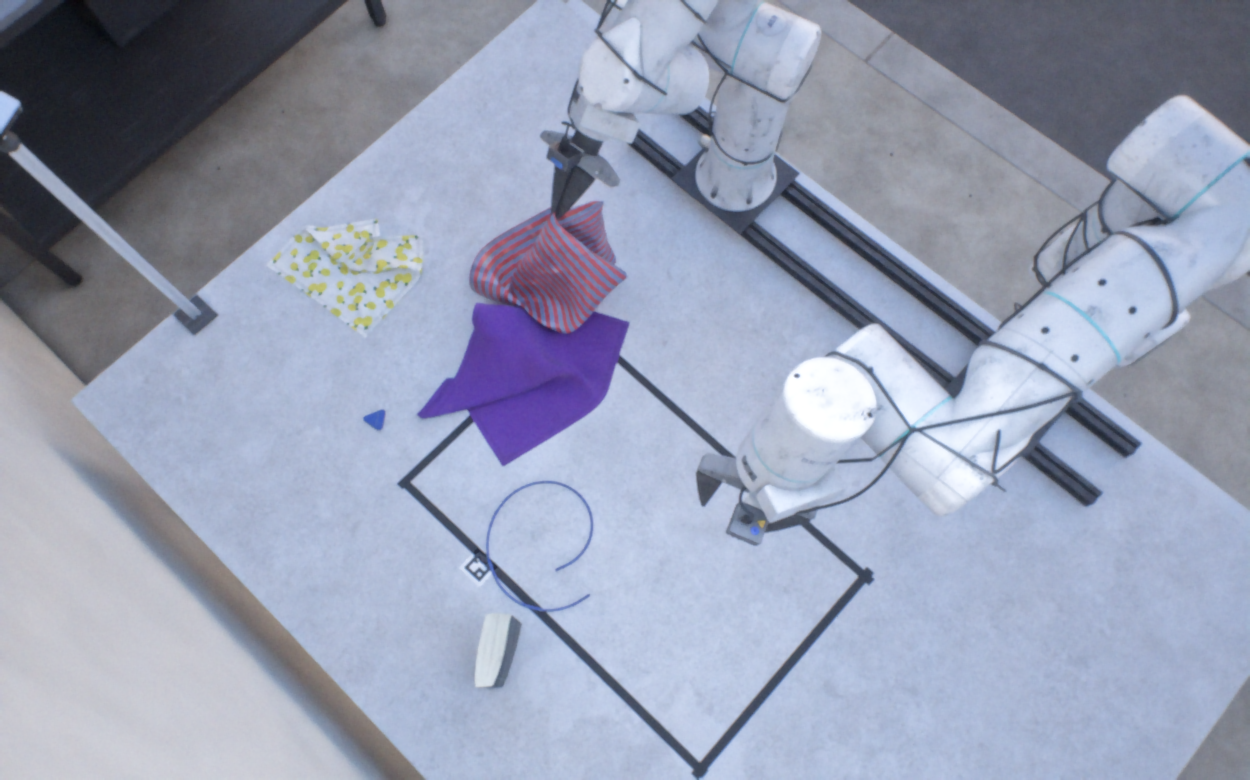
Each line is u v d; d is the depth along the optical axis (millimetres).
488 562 1614
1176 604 1585
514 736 1530
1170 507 1637
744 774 1509
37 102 2594
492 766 1516
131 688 1080
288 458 1681
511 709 1543
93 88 2606
